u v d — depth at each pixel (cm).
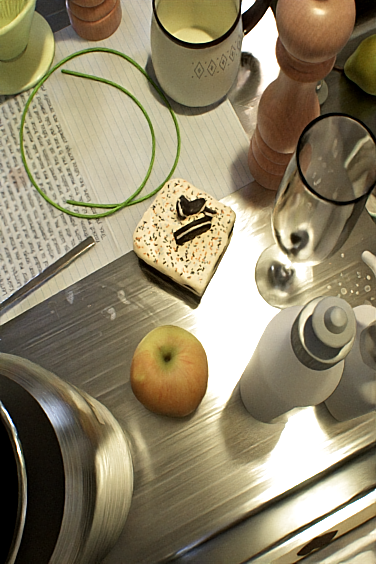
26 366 31.5
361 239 53.7
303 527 32.5
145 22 60.0
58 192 55.0
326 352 27.5
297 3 35.9
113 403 49.8
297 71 40.0
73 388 36.5
